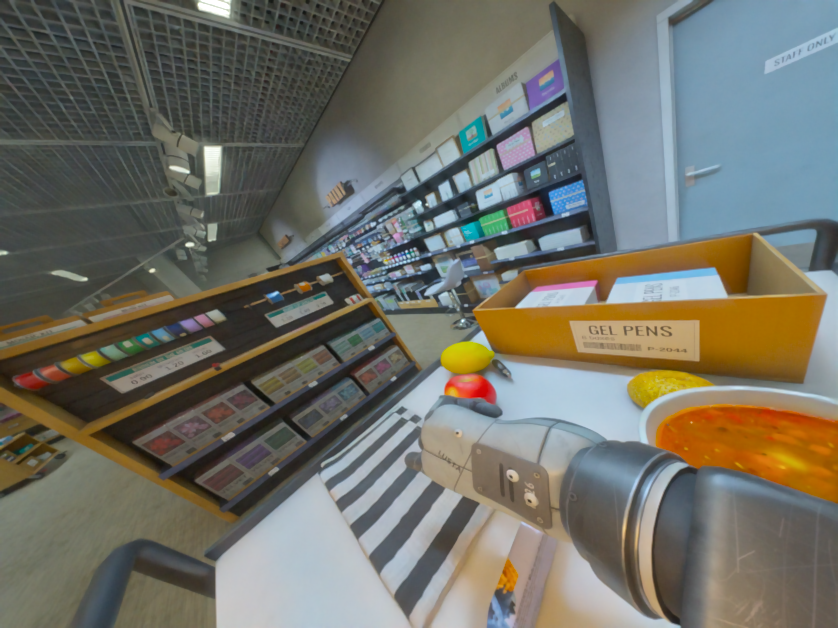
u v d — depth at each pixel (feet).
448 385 1.098
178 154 5.639
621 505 0.259
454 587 0.593
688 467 0.315
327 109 9.595
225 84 7.186
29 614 3.619
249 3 5.471
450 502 0.773
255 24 5.916
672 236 5.954
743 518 0.212
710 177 5.259
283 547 0.826
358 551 0.738
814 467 0.487
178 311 3.750
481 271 8.463
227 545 0.883
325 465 1.090
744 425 0.598
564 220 7.000
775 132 4.479
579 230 5.871
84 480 7.157
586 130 4.870
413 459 0.658
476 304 9.162
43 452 9.408
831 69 3.854
